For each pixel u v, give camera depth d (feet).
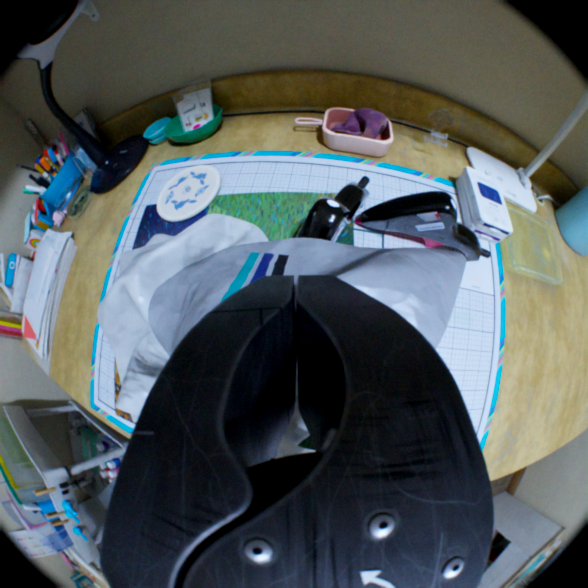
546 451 0.502
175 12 0.292
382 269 0.333
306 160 0.950
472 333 0.734
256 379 0.188
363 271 0.331
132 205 1.021
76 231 1.099
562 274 0.711
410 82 0.723
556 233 0.762
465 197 0.784
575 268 0.691
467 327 0.742
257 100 1.028
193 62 0.718
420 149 0.945
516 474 1.983
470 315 0.749
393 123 0.998
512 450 0.587
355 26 0.455
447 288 0.345
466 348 0.727
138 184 1.080
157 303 0.691
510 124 0.606
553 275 0.725
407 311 0.319
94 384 0.844
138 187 1.073
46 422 1.281
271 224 0.884
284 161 0.960
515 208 0.830
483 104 0.608
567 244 0.725
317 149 0.985
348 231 0.849
